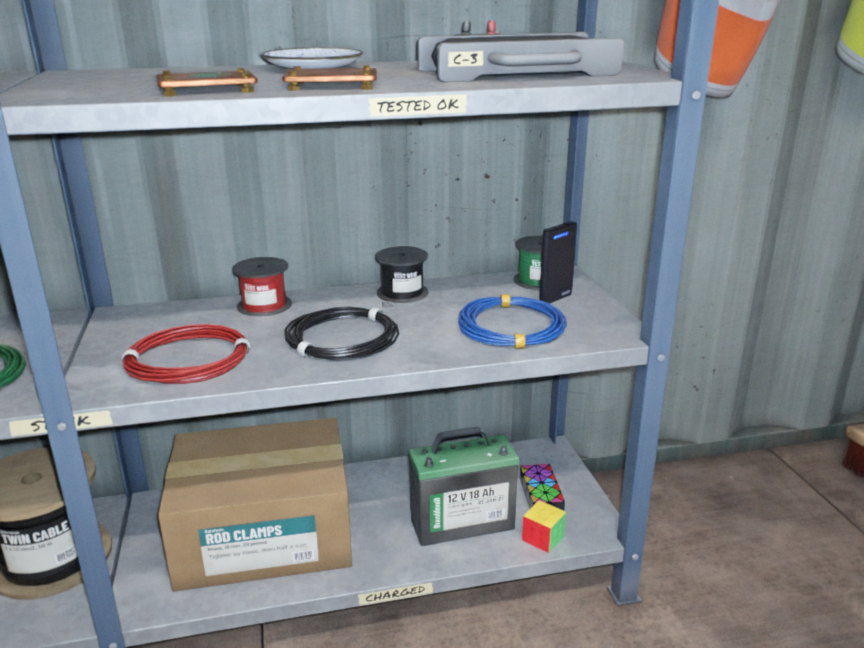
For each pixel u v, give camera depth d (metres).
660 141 1.510
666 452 1.826
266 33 1.304
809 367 1.824
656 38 1.418
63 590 1.294
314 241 1.461
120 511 1.485
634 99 1.043
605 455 1.791
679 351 1.760
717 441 1.848
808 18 1.478
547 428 1.768
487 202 1.475
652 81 1.050
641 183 1.530
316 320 1.288
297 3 1.289
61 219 1.320
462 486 1.353
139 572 1.334
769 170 1.581
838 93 1.583
